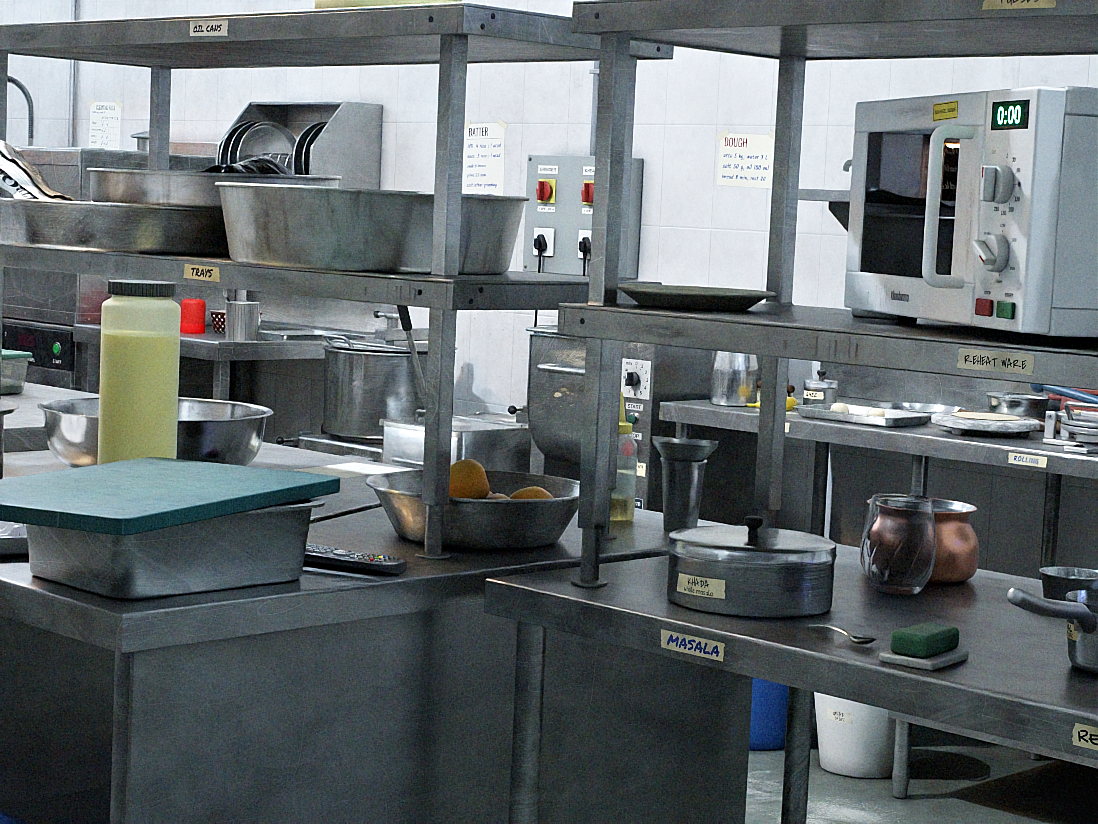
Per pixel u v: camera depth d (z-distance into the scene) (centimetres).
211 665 251.8
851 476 586.6
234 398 772.7
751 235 608.4
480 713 284.9
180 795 250.4
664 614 255.4
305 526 265.1
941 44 263.2
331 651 265.0
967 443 477.6
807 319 257.1
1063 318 219.4
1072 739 214.8
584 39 292.0
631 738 307.6
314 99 742.9
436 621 277.4
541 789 294.9
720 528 269.9
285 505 261.9
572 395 584.0
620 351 310.3
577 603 262.8
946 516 284.5
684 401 546.3
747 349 249.0
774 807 485.7
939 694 225.9
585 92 652.0
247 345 671.6
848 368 581.4
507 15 281.2
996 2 223.9
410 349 637.2
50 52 362.3
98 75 834.8
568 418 585.6
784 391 296.7
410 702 275.5
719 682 320.8
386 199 289.7
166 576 251.0
